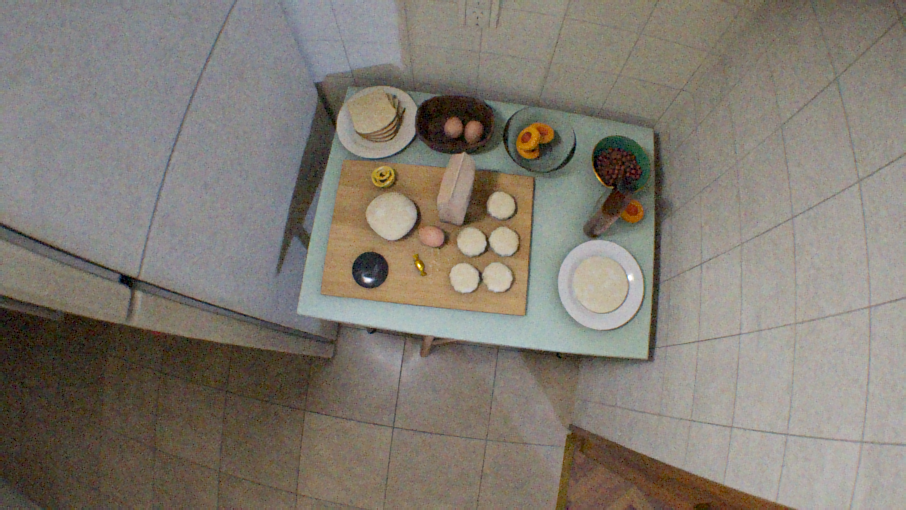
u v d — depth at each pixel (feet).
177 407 5.220
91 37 1.134
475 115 3.507
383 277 3.190
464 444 5.306
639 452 3.276
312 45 3.202
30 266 1.042
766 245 2.098
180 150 1.915
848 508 1.118
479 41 3.024
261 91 2.656
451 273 3.164
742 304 2.267
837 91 1.522
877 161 1.287
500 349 5.585
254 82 2.535
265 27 2.489
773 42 2.029
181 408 5.221
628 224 3.418
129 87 1.437
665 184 3.611
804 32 1.729
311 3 2.733
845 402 1.323
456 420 5.371
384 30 2.996
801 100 1.810
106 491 4.810
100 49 1.203
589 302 3.206
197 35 1.819
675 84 3.096
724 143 2.640
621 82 3.219
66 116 1.119
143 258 1.746
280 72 2.868
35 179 1.024
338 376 5.438
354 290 3.186
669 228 3.445
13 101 0.851
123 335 5.392
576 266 3.302
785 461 1.602
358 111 3.352
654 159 3.911
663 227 3.570
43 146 1.036
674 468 2.585
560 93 3.504
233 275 2.678
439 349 5.561
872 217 1.316
